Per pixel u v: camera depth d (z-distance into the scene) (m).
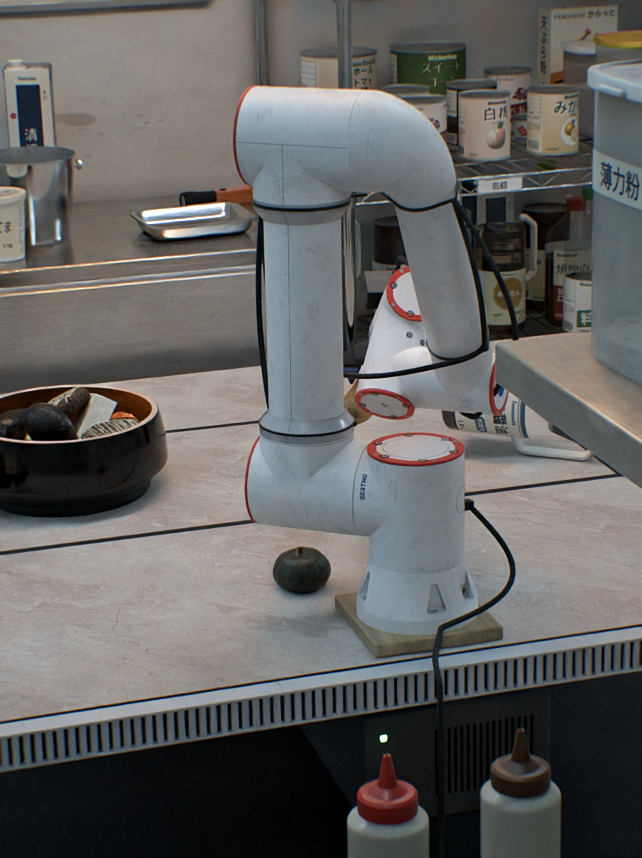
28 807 3.049
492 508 2.848
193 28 4.016
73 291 3.493
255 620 2.495
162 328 3.561
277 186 2.308
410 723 2.931
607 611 2.496
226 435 3.187
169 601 2.558
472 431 3.058
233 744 3.226
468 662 2.372
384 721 2.917
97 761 3.183
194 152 4.091
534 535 2.745
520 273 4.080
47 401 3.061
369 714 2.921
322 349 2.378
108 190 4.063
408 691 2.358
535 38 4.234
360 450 2.411
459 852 2.893
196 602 2.553
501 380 1.492
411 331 2.594
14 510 2.866
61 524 2.828
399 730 2.929
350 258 3.633
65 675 2.357
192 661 2.385
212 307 3.576
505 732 2.983
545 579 2.598
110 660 2.394
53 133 3.828
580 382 1.395
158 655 2.404
